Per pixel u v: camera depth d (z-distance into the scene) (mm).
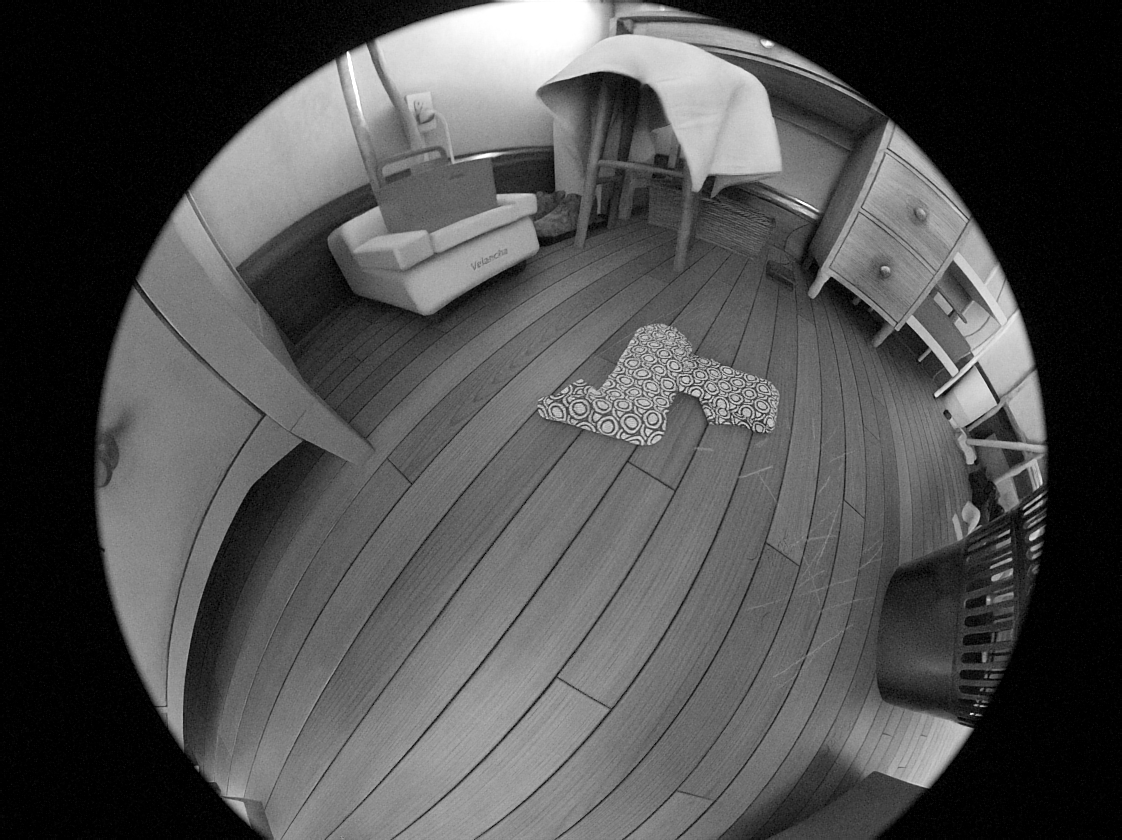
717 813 98
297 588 193
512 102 280
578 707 166
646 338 322
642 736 152
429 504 239
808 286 534
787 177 390
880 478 246
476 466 256
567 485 247
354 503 239
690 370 293
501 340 337
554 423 276
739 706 156
